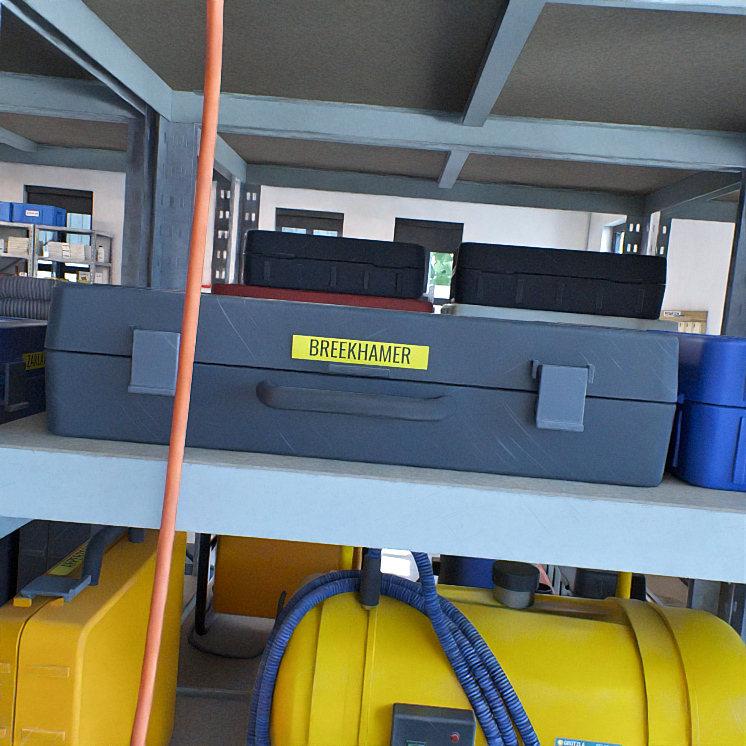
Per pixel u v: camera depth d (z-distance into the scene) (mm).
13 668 760
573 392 688
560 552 668
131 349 708
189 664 1419
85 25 883
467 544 670
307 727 912
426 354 701
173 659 1134
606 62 916
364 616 968
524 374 702
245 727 1231
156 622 661
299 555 1503
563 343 700
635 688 924
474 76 1008
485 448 711
